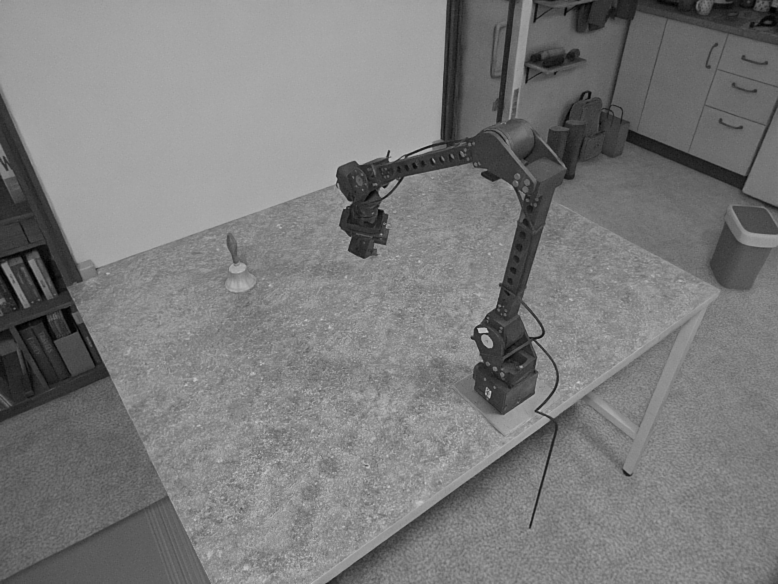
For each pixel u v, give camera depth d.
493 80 2.249
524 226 0.970
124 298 1.500
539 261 1.620
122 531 1.881
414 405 1.224
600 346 1.359
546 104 3.671
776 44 3.068
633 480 2.024
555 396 1.231
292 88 1.688
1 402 2.162
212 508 1.043
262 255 1.646
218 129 1.613
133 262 1.622
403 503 1.049
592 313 1.449
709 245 3.131
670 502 1.959
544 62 3.261
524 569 1.786
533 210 0.986
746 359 2.473
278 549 0.984
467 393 1.238
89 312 1.458
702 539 1.858
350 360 1.326
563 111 3.810
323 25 1.647
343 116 1.845
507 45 1.721
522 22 2.041
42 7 1.236
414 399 1.237
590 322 1.424
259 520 1.025
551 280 1.553
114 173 1.501
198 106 1.546
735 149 3.465
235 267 1.503
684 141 3.708
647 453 2.110
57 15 1.259
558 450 2.121
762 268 2.971
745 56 3.231
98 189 1.497
